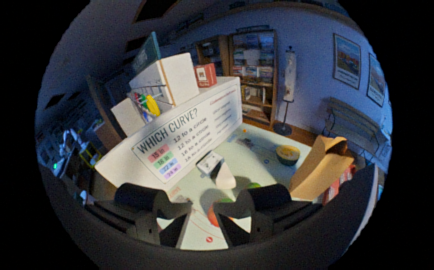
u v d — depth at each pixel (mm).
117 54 2083
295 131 1710
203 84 510
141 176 343
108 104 2386
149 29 1646
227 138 690
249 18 1153
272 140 600
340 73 673
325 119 1154
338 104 939
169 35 2581
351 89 611
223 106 574
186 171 526
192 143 495
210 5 1252
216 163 499
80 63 768
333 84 875
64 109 1674
